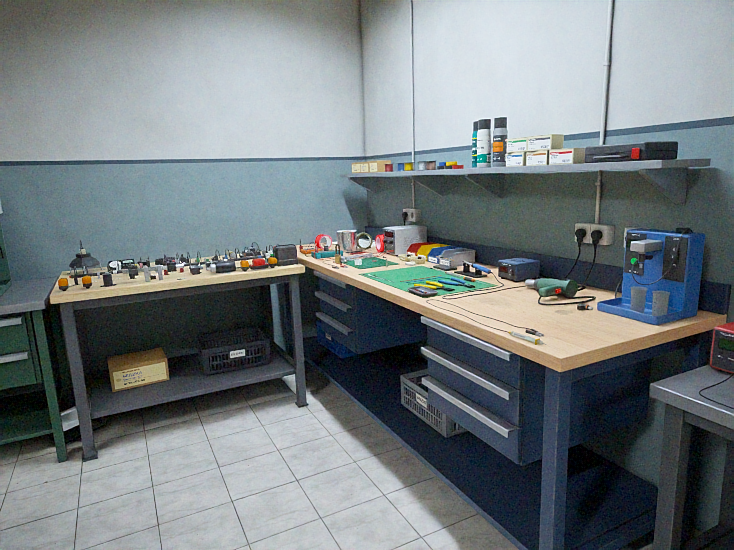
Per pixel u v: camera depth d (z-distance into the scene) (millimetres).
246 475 2394
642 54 1806
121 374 2819
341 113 3665
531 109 2294
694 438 1736
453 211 2910
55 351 3077
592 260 2100
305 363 3797
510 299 1922
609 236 1983
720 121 1608
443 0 2758
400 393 2758
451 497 2180
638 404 1809
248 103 3354
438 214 3047
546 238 2308
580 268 2116
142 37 3013
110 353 3220
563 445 1421
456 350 1780
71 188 2974
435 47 2872
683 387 1393
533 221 2367
